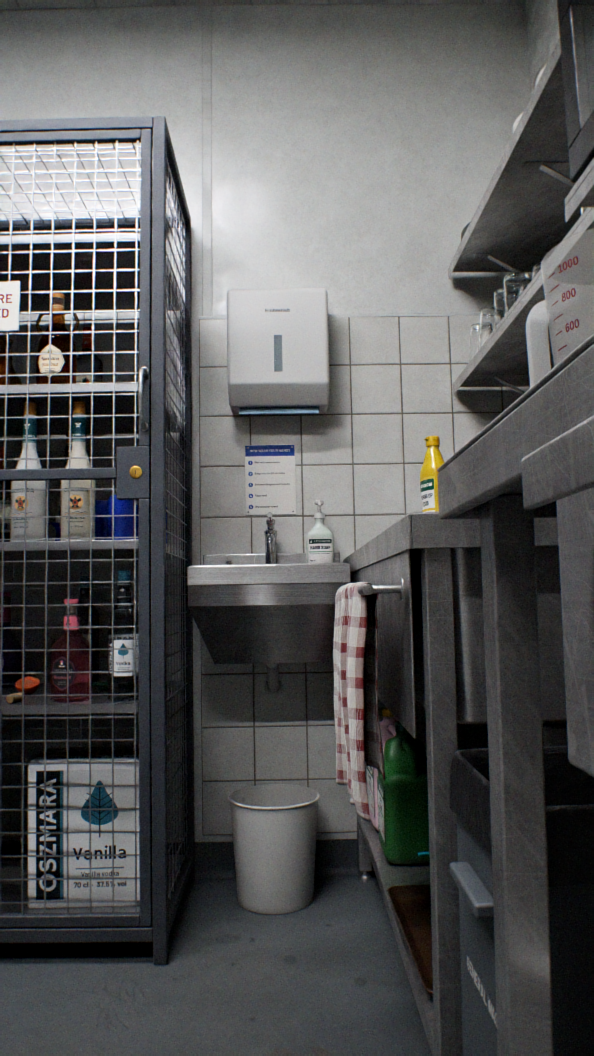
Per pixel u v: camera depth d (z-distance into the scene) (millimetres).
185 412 2187
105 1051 1281
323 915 1841
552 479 288
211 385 2242
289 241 2294
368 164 2321
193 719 2156
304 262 2288
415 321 2267
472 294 2284
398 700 1149
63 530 1742
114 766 1749
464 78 2353
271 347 2121
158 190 1759
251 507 2206
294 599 1828
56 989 1495
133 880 1727
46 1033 1337
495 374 2105
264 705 2155
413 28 2368
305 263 2288
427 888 1451
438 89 2348
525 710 584
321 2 2361
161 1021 1376
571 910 648
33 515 1745
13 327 1726
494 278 2290
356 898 1942
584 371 324
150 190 1760
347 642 1139
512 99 2347
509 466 437
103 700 1732
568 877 643
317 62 2352
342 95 2342
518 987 564
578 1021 639
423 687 1159
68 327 2262
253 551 2196
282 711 2154
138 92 2337
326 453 2226
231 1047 1291
